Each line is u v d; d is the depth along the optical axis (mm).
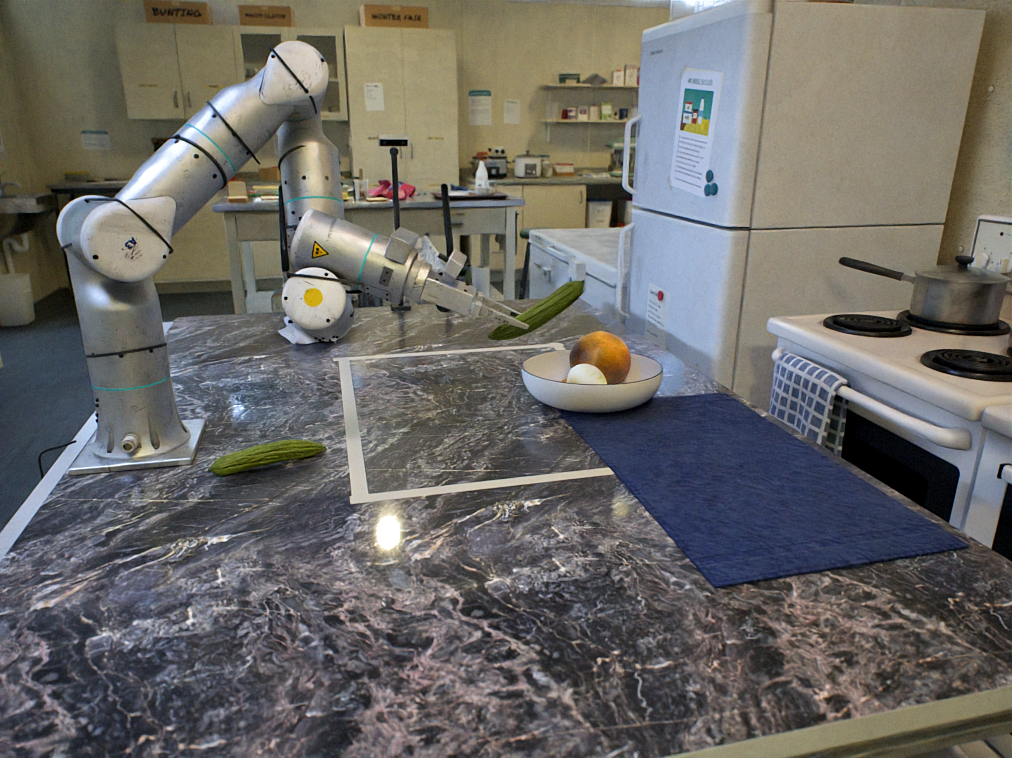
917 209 1887
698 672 768
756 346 1909
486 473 1217
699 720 705
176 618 852
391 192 4488
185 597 891
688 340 2026
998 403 1179
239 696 734
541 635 824
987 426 1148
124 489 1160
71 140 6014
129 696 734
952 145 1851
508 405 1522
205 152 1146
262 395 1577
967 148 1898
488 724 700
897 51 1737
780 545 998
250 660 784
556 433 1380
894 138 1808
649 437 1352
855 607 874
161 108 5791
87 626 838
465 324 2167
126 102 5724
